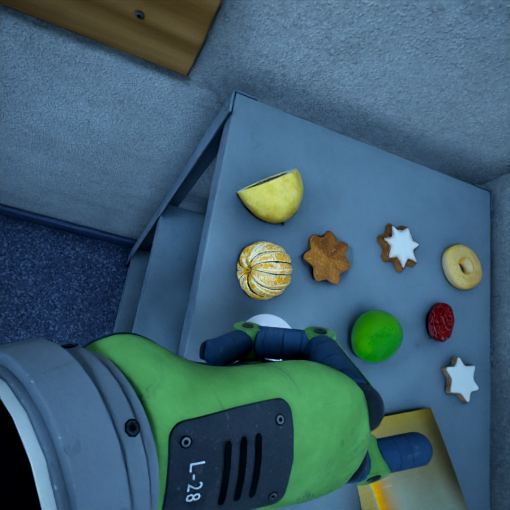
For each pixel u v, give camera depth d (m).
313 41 0.500
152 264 0.871
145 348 0.134
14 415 0.097
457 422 0.556
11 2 0.491
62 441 0.095
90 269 1.282
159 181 0.901
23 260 1.225
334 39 0.493
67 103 0.693
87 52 0.577
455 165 0.682
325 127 0.645
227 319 0.479
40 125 0.769
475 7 0.430
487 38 0.460
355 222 0.568
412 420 0.515
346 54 0.510
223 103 0.631
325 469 0.155
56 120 0.745
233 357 0.220
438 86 0.534
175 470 0.127
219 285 0.485
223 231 0.500
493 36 0.457
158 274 0.870
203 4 0.452
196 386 0.135
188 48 0.513
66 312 1.234
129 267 1.233
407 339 0.557
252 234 0.512
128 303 1.201
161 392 0.128
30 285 1.217
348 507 0.481
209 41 0.525
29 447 0.094
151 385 0.128
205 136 0.641
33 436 0.096
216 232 0.497
